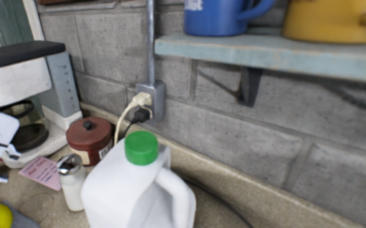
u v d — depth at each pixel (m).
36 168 0.511
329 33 0.156
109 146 0.552
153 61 0.407
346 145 0.269
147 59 0.451
